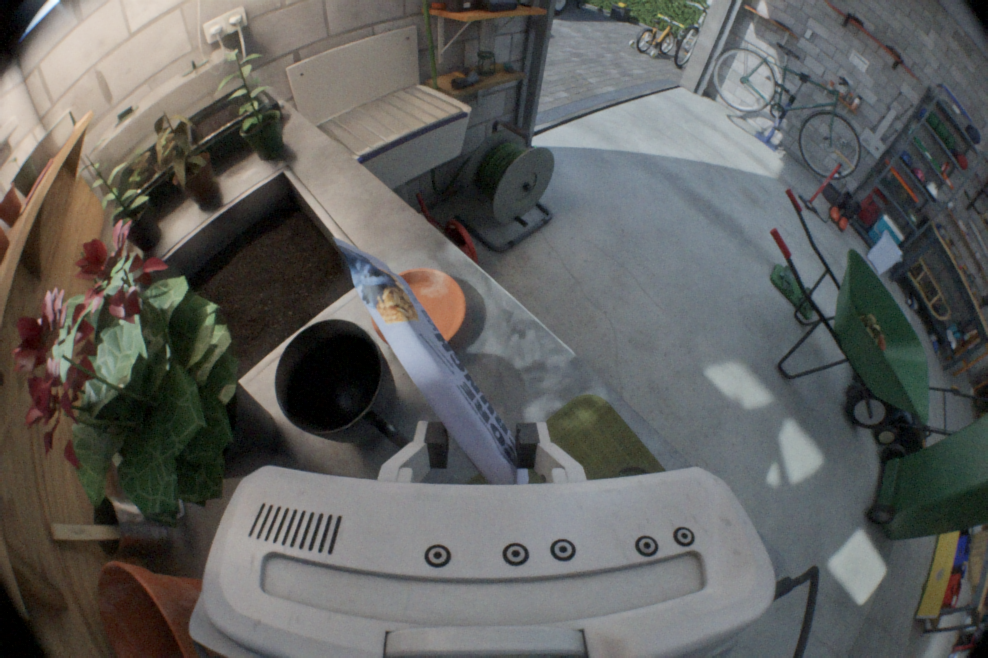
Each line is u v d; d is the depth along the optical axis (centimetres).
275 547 7.8
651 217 173.1
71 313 9.4
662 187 188.7
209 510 22.6
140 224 31.3
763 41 205.4
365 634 6.1
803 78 171.3
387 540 9.0
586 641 6.3
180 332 15.3
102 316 11.2
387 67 86.9
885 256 186.2
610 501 10.8
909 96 102.7
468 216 158.7
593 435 30.7
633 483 11.6
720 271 160.8
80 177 28.2
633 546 9.1
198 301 16.0
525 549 9.1
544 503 10.8
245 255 44.6
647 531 9.5
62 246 21.4
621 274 151.1
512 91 137.7
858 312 114.4
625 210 172.9
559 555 8.9
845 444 118.9
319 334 23.8
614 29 418.9
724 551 8.2
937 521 50.9
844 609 73.6
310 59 66.4
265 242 46.3
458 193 166.0
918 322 184.9
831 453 116.5
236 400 21.2
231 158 47.1
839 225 215.0
